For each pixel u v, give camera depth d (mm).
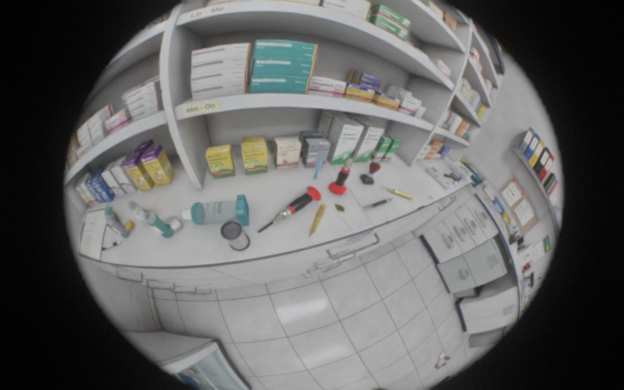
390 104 343
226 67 169
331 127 471
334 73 385
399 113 349
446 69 227
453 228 997
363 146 477
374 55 335
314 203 371
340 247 454
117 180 199
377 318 807
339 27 154
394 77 429
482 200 710
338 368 436
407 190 479
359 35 180
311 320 779
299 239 298
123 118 104
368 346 604
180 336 328
